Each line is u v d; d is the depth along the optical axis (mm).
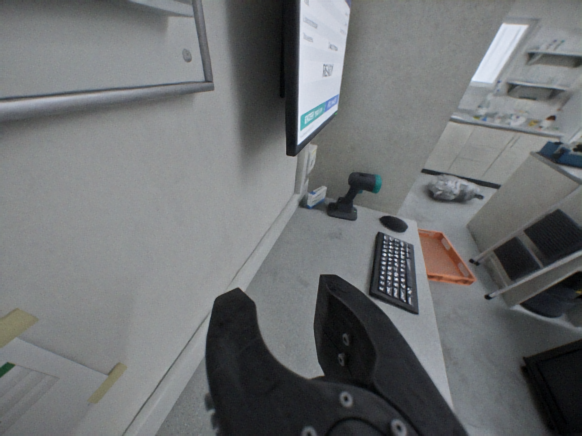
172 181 220
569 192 1351
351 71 586
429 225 2282
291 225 714
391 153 679
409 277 558
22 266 128
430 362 410
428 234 2090
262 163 422
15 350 133
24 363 140
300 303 489
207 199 286
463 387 1118
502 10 425
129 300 212
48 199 130
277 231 628
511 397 1097
